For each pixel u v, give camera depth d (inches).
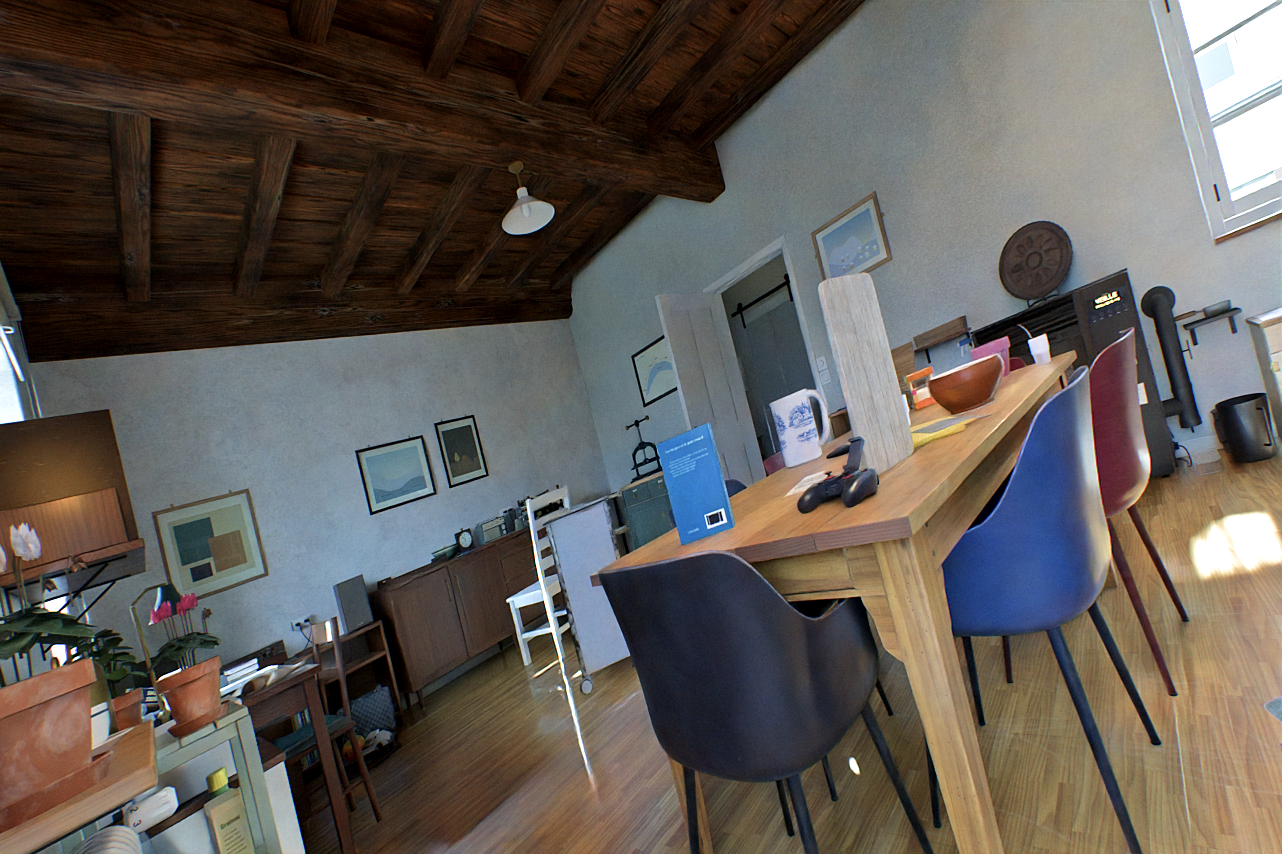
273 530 161.79
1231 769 46.83
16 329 122.99
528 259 215.38
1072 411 42.21
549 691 137.92
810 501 43.55
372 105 102.03
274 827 50.84
